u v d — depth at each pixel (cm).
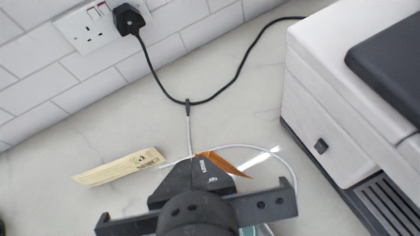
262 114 52.5
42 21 42.9
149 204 21.1
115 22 46.0
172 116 56.6
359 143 28.4
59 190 54.4
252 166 48.4
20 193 56.0
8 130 57.6
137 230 20.4
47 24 43.6
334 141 33.7
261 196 20.0
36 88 52.4
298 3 63.3
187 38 59.7
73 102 59.7
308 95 33.6
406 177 24.2
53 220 51.7
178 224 16.3
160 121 56.6
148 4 48.9
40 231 51.3
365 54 23.1
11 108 53.5
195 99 57.3
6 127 56.7
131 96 61.3
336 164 37.0
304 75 31.4
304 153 47.4
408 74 21.5
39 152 59.7
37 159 59.0
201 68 60.6
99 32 47.9
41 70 49.8
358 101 24.6
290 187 20.1
